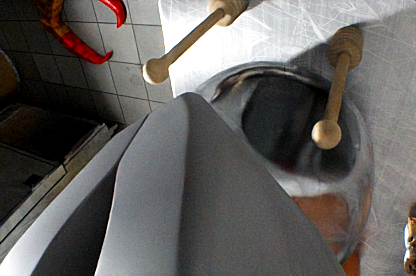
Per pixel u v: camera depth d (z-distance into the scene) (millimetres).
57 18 1536
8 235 1296
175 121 69
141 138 75
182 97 82
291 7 212
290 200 85
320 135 134
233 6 204
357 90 228
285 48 233
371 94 225
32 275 55
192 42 178
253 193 55
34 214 1408
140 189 52
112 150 84
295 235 64
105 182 70
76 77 1809
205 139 55
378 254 323
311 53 226
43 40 1735
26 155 1588
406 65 201
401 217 280
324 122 135
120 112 1832
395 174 256
